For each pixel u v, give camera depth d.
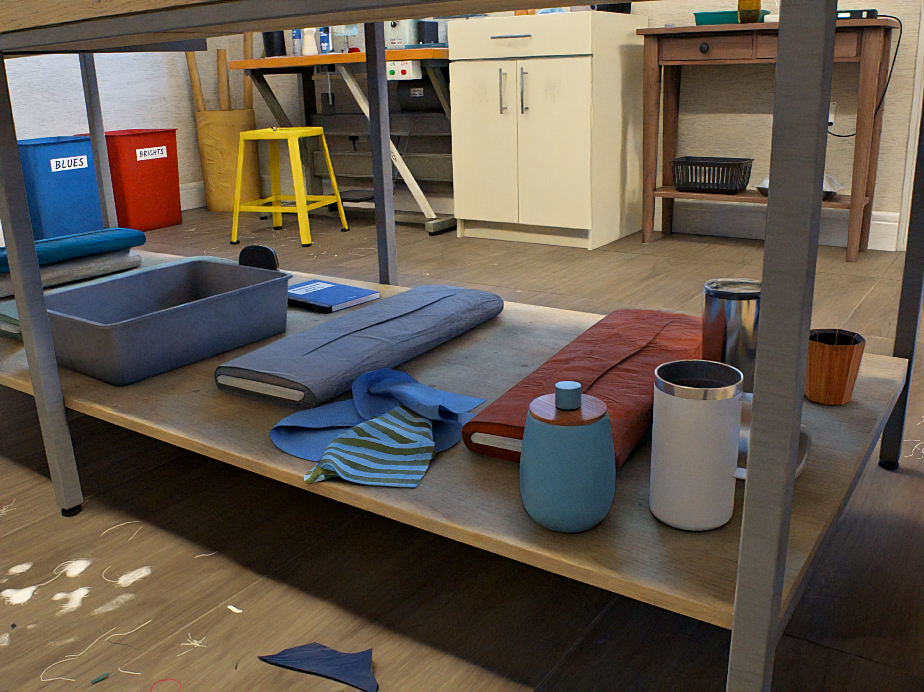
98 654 1.018
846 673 0.940
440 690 0.944
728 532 0.866
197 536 1.285
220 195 4.457
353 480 0.999
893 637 0.995
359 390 1.209
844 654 0.972
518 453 1.034
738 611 0.695
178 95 4.487
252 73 3.971
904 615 1.035
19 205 1.206
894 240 3.032
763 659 0.693
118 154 3.803
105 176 2.486
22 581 1.175
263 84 4.043
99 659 1.009
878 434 1.152
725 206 3.357
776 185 0.586
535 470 0.850
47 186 3.533
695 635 1.019
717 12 2.971
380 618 1.076
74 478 1.347
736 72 3.204
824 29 0.541
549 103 3.122
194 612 1.098
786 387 0.621
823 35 0.542
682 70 3.320
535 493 0.857
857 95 2.985
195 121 4.604
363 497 0.971
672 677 0.950
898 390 1.287
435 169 3.968
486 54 3.215
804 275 0.592
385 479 1.004
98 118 2.438
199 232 3.899
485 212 3.416
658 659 0.980
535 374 1.199
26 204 1.214
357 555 1.221
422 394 1.254
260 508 1.364
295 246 3.483
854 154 2.785
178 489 1.436
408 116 3.966
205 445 1.124
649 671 0.961
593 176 3.134
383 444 1.072
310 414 1.170
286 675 0.976
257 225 4.024
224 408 1.244
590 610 1.077
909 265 1.311
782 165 0.579
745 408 0.977
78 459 1.563
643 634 1.026
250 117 4.428
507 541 0.867
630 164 3.392
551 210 3.241
